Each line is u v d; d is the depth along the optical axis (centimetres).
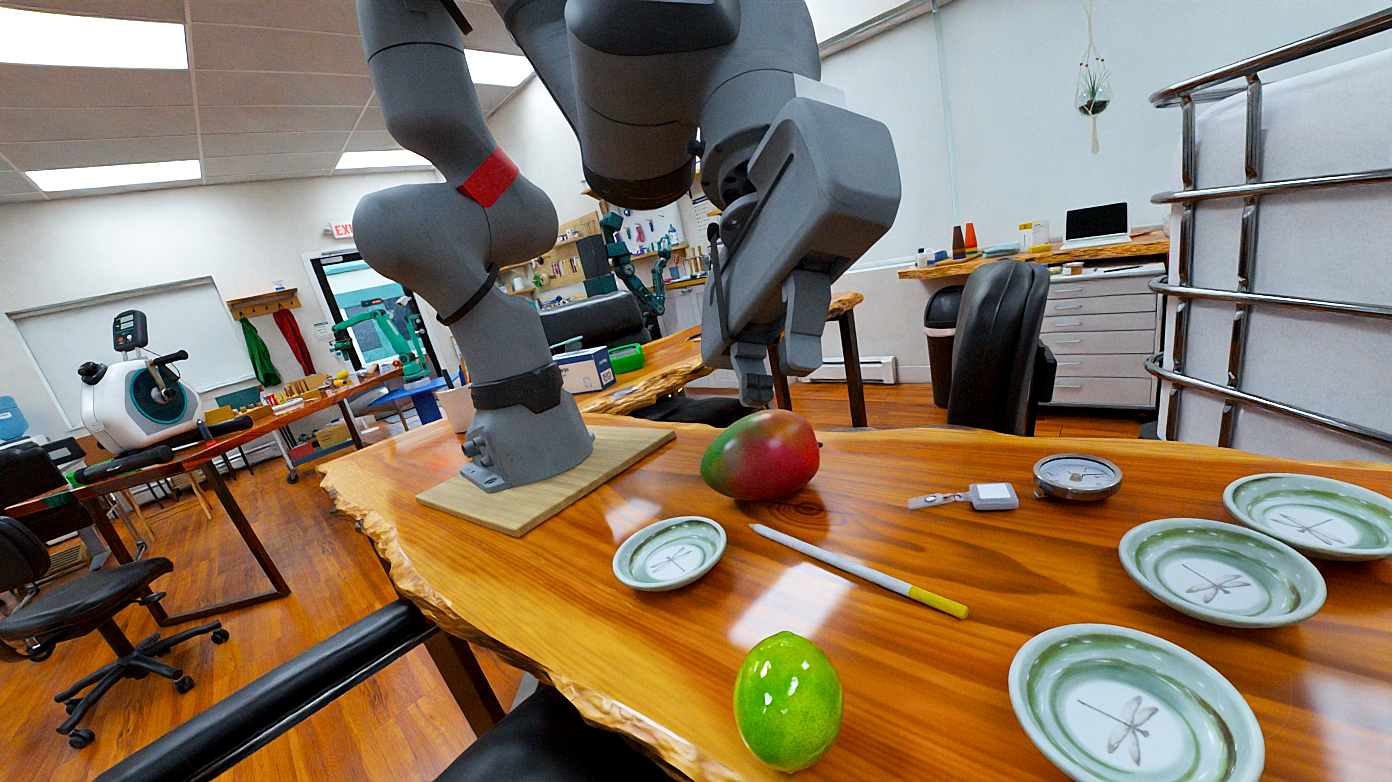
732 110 27.7
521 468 61.5
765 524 43.6
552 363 63.9
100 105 271.4
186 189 438.0
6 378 353.4
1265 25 158.8
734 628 32.0
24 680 169.3
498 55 369.9
